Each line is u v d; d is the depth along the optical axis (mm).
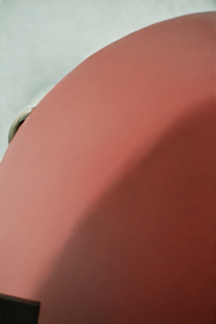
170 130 88
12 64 309
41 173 110
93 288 76
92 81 121
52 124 119
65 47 296
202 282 63
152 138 89
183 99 92
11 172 124
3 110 323
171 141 85
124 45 128
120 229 79
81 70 130
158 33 126
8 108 321
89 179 94
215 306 60
